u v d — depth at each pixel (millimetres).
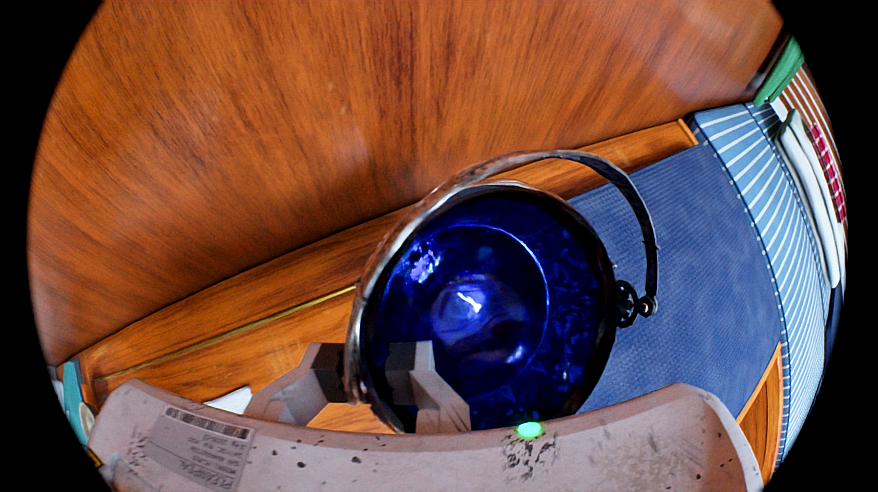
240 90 155
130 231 184
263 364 310
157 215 195
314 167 259
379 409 104
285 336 325
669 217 348
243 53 133
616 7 194
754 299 306
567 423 58
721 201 370
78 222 124
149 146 140
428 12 165
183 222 224
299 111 197
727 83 426
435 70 217
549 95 300
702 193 370
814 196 351
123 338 288
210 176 201
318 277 353
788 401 235
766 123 561
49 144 52
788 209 405
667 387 59
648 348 282
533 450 53
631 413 55
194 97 137
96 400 222
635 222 343
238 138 188
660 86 356
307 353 102
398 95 227
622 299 129
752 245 348
